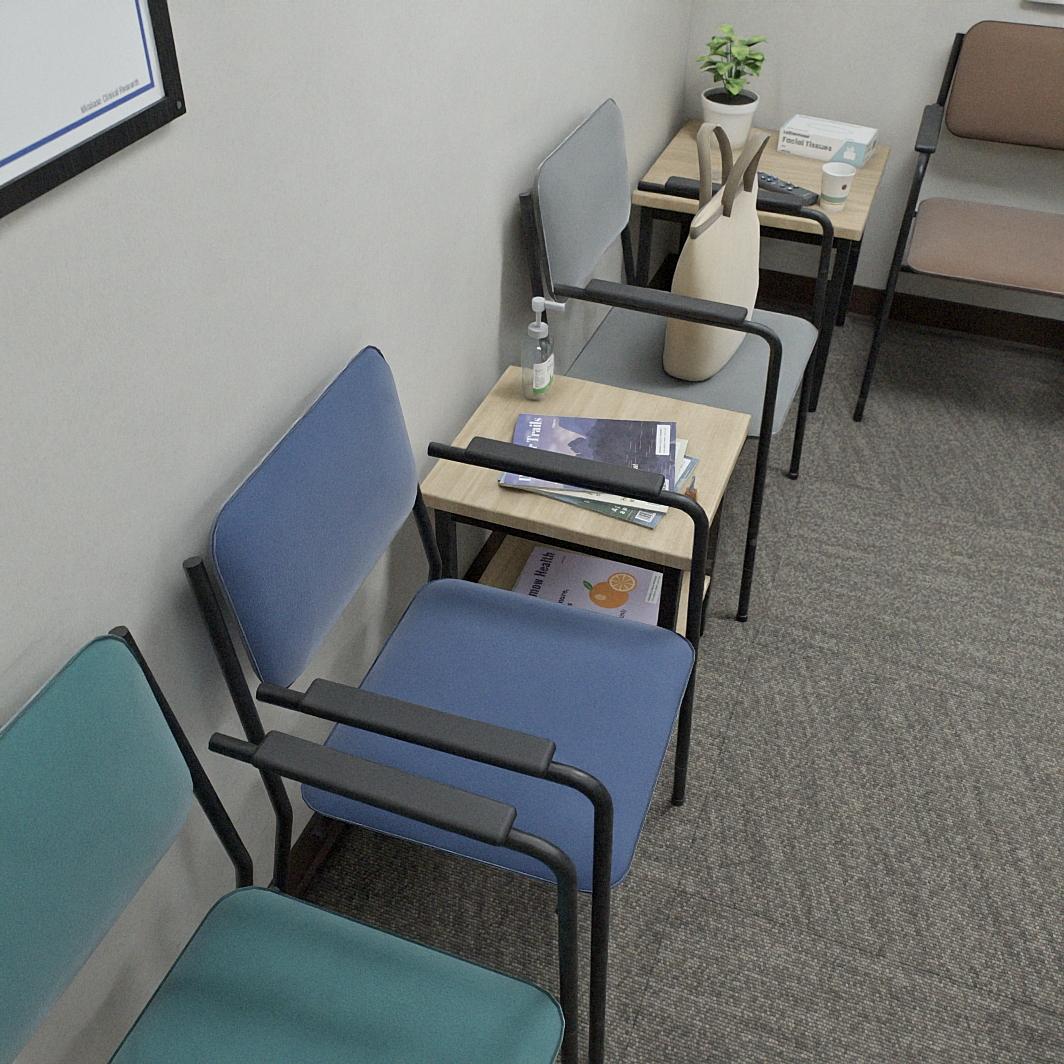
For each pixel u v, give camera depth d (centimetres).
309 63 132.2
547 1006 125.4
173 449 124.5
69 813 105.0
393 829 144.0
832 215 267.6
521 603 173.7
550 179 202.2
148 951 145.1
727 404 217.0
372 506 151.5
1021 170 297.0
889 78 295.1
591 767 149.1
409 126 160.4
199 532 133.4
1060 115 275.7
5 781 99.0
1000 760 208.8
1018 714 217.5
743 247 218.6
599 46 233.8
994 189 302.1
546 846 114.6
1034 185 298.0
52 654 113.1
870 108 301.1
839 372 312.6
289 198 134.9
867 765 207.5
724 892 186.9
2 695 107.5
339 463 142.9
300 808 180.3
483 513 181.4
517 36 190.5
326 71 136.1
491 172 193.8
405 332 175.6
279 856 150.2
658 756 153.4
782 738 212.2
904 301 328.6
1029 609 240.1
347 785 117.9
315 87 134.6
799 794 202.3
